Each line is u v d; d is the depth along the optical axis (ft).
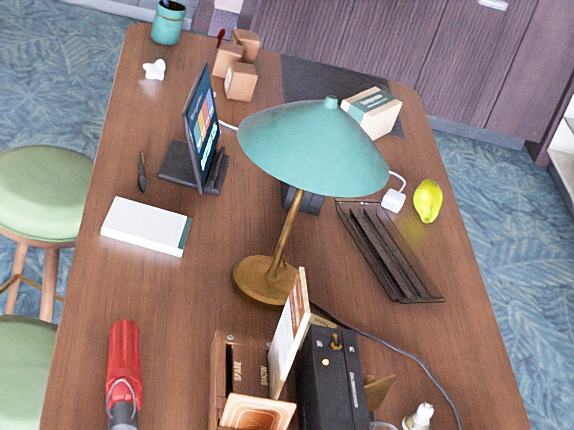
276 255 5.424
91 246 5.391
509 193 13.940
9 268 9.483
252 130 4.933
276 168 4.750
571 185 13.886
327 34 13.660
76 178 7.263
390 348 5.412
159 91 7.123
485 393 5.314
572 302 11.992
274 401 4.303
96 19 14.818
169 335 4.977
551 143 14.707
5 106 11.963
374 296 5.778
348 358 4.763
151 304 5.136
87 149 11.689
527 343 10.982
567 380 10.606
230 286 5.462
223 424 4.362
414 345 5.495
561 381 10.560
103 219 5.631
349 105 7.229
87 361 4.644
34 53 13.338
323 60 13.892
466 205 13.261
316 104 4.907
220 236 5.832
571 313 11.774
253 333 5.184
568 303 11.945
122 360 4.504
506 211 13.460
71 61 13.444
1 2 14.415
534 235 13.129
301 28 13.587
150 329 4.971
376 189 4.909
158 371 4.735
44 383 5.467
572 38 13.879
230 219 6.012
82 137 11.880
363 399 4.544
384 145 7.438
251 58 7.884
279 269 5.609
